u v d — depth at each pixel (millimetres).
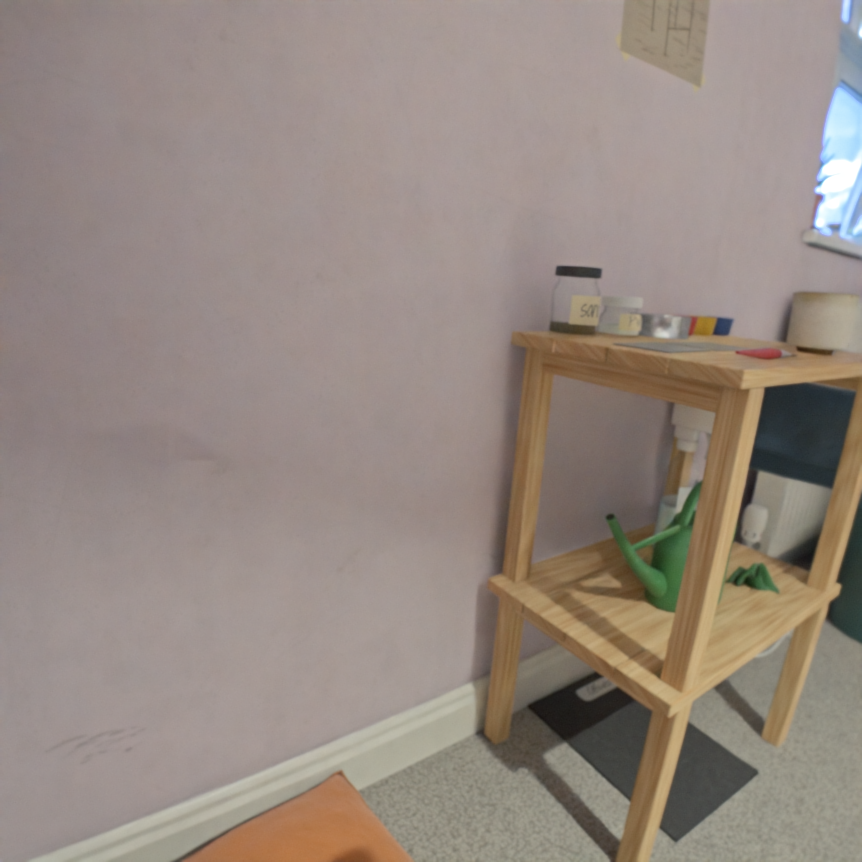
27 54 403
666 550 744
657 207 867
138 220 478
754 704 997
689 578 576
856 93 1689
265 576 636
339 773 747
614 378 638
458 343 711
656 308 928
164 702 602
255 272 547
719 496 541
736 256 1033
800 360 611
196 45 467
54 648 522
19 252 434
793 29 975
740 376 488
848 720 957
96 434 501
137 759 599
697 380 524
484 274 707
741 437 519
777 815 767
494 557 849
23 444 469
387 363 659
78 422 490
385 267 626
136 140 461
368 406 659
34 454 476
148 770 610
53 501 493
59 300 459
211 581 600
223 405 562
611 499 988
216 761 658
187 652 604
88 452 501
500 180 685
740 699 1010
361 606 727
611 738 903
